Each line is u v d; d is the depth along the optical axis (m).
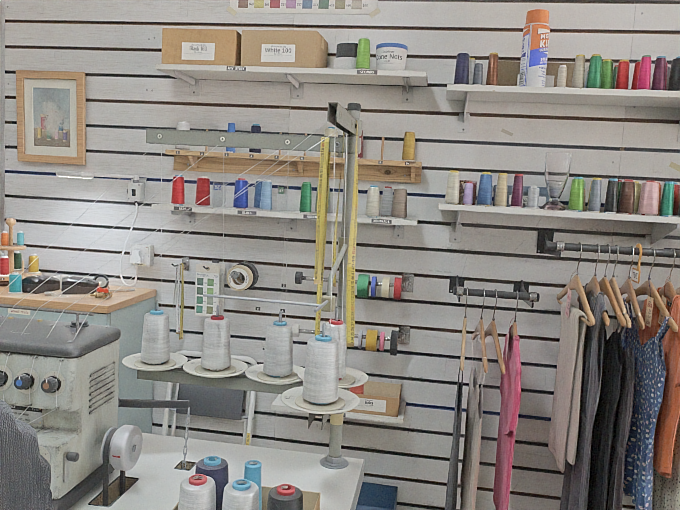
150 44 2.427
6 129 2.553
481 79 2.041
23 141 2.520
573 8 2.180
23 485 0.720
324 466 1.269
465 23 2.240
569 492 2.111
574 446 1.920
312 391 1.030
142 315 2.411
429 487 2.414
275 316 2.449
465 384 2.372
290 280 2.425
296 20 2.332
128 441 1.087
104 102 2.477
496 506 2.081
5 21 2.527
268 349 1.267
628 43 2.163
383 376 2.418
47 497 0.747
